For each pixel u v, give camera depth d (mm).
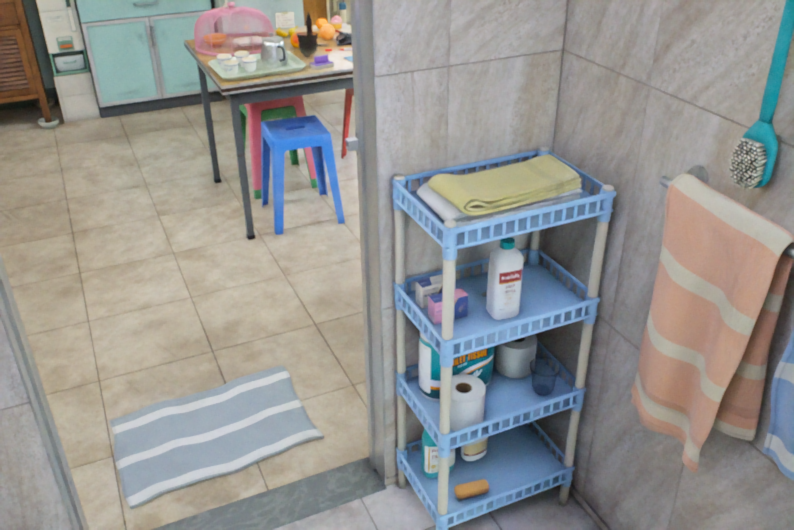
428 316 1827
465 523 2132
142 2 4687
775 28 1254
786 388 1287
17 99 4662
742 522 1588
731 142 1391
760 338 1345
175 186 4053
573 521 2135
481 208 1605
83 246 3503
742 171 1314
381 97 1650
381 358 2005
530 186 1658
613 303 1830
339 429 2459
